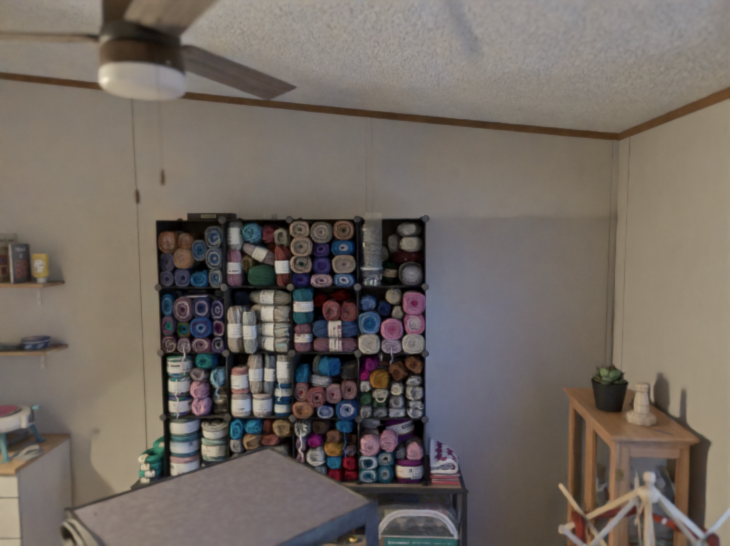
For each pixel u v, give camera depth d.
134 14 1.138
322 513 1.537
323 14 1.589
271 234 2.576
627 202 2.675
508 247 2.845
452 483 2.592
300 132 2.845
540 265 2.846
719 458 1.949
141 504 1.601
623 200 2.720
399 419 2.665
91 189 2.923
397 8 1.485
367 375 2.567
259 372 2.593
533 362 2.892
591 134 2.769
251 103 2.835
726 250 1.900
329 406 2.582
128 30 1.192
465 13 1.480
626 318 2.688
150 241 2.932
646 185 2.480
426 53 1.830
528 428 2.923
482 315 2.883
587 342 2.869
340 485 1.696
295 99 2.757
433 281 2.879
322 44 1.849
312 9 1.563
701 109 2.053
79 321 2.989
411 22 1.576
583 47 1.634
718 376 1.948
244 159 2.870
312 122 2.837
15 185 2.940
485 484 2.961
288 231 2.536
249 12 1.639
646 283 2.479
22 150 2.922
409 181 2.840
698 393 2.073
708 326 2.006
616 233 2.803
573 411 2.560
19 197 2.945
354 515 1.539
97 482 3.064
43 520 2.810
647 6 1.330
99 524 1.497
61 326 2.996
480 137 2.804
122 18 1.196
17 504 2.625
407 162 2.832
